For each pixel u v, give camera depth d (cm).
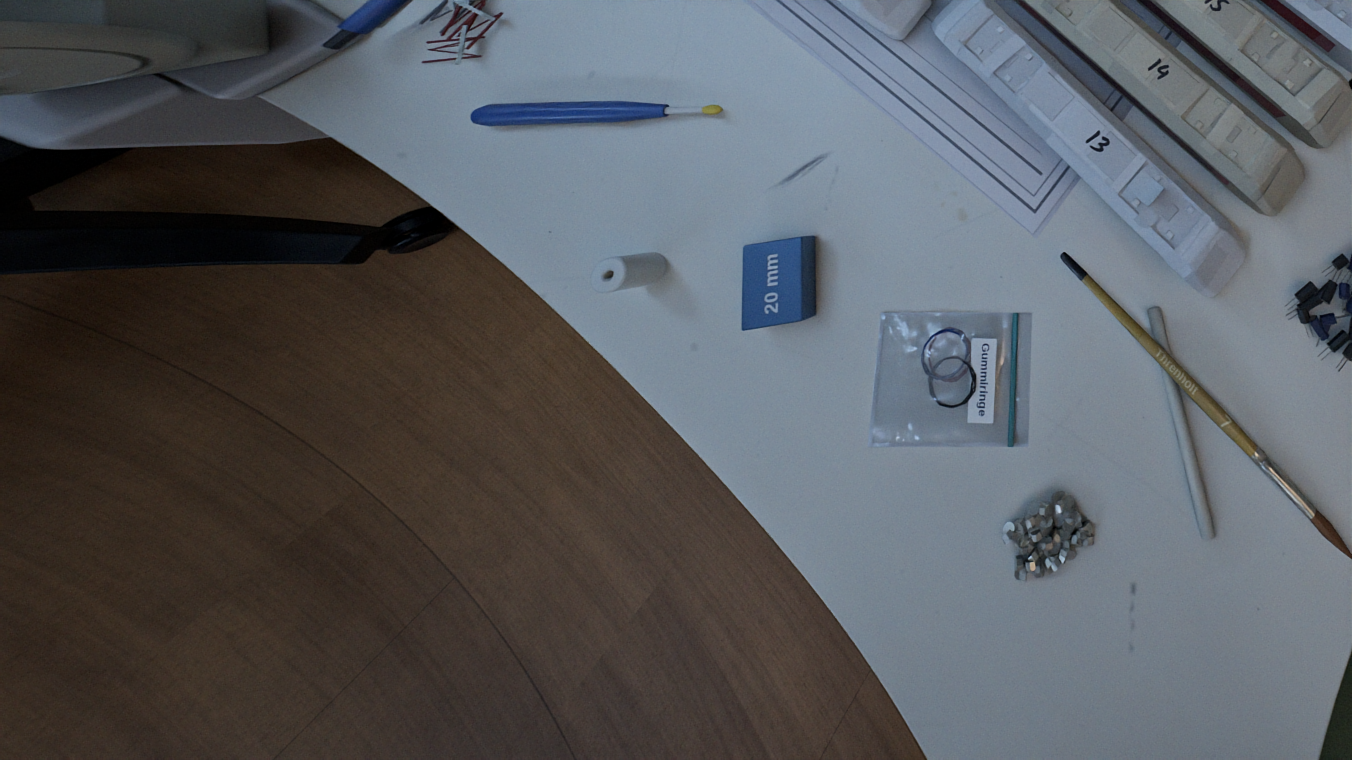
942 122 40.2
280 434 104.2
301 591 100.3
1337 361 37.0
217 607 100.6
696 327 37.4
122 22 36.8
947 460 35.7
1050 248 38.4
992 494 35.3
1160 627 34.0
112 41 35.8
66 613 101.6
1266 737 33.3
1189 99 36.6
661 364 37.0
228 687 98.9
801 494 35.4
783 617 96.7
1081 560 34.6
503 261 38.4
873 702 94.6
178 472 103.9
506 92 40.8
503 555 99.5
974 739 33.2
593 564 98.8
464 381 104.5
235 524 102.3
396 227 105.0
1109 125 36.3
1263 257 38.3
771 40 41.7
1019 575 33.9
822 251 38.4
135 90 40.1
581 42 41.6
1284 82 37.2
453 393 104.2
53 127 39.7
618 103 39.6
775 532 35.0
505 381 104.3
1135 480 35.5
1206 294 36.1
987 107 40.4
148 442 104.9
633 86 40.9
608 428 102.4
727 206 39.1
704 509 99.7
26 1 36.7
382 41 41.7
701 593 97.5
